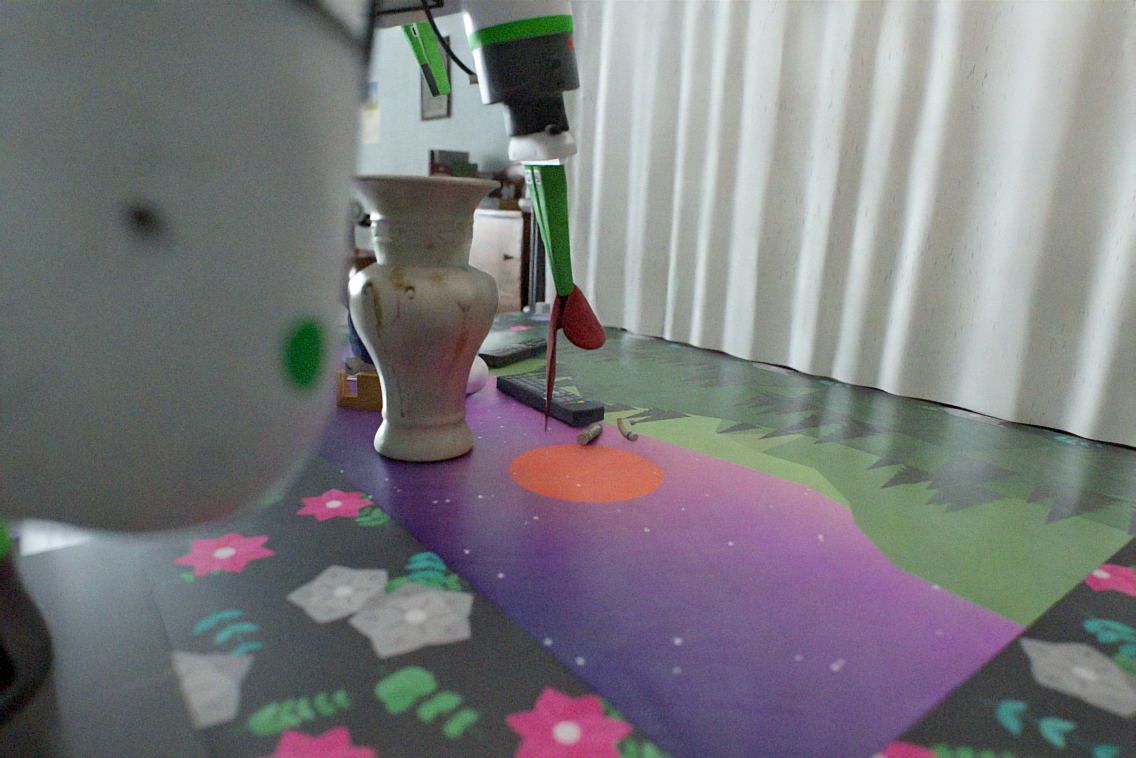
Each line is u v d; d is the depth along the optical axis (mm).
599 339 755
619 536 596
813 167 1206
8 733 298
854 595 517
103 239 165
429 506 641
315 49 198
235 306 183
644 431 881
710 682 415
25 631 325
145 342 170
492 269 2439
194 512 195
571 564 546
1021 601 517
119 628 372
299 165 196
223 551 548
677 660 434
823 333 1213
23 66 160
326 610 475
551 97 679
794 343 1279
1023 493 724
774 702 400
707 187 1390
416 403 737
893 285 1117
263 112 185
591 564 548
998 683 425
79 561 437
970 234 1022
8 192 160
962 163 1017
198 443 182
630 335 1553
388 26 694
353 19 219
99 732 300
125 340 168
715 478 734
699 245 1430
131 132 166
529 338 1469
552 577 526
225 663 417
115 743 295
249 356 187
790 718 388
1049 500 708
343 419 884
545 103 678
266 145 186
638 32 1492
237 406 186
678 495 687
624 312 1638
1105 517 672
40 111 160
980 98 991
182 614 464
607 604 493
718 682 415
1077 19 882
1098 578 557
